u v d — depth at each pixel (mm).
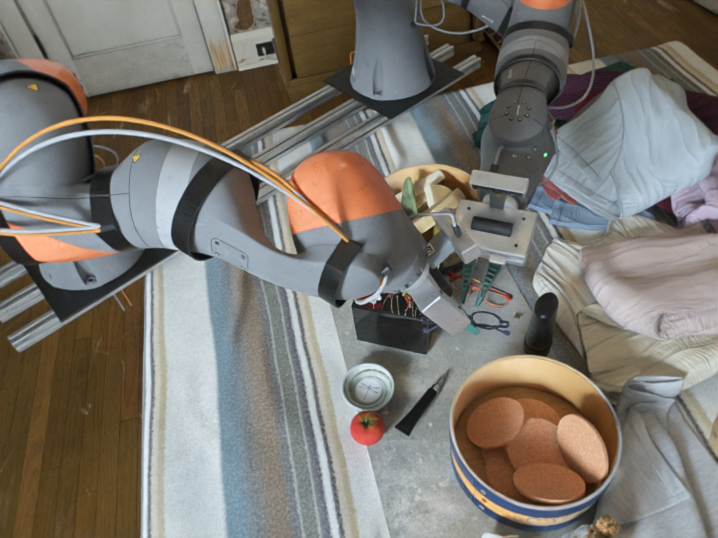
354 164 665
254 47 3078
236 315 1214
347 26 2665
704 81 1591
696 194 1238
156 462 1024
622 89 1322
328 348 1139
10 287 2244
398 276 737
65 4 2755
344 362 1115
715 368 969
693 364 968
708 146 1197
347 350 1130
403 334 1075
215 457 1016
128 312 2104
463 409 1008
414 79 1582
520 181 934
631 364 1019
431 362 1094
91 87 3056
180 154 677
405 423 1000
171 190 663
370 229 657
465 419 1003
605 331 1070
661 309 1008
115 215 683
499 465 934
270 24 3030
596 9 3194
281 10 2590
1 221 694
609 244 1170
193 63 3087
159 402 1102
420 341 1075
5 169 636
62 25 2818
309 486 965
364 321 1083
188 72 3116
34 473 1731
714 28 2954
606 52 2907
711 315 1010
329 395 1072
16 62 1009
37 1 2709
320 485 964
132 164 680
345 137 1531
